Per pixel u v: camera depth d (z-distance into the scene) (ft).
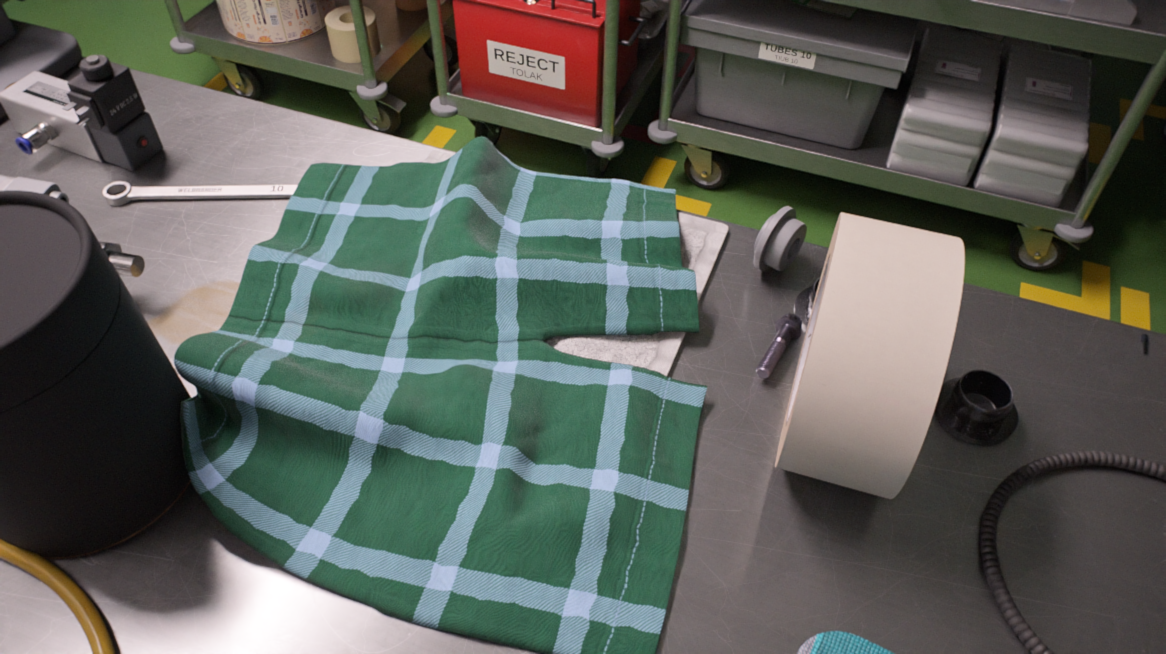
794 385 1.452
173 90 2.105
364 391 1.434
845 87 5.452
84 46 7.556
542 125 5.955
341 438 1.371
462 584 1.269
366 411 1.376
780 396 1.523
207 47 6.582
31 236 1.175
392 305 1.611
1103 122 6.952
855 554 1.330
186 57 7.457
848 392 1.160
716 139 5.867
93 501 1.244
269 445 1.404
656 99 7.110
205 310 1.642
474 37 5.770
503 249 1.676
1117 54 4.607
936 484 1.411
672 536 1.327
